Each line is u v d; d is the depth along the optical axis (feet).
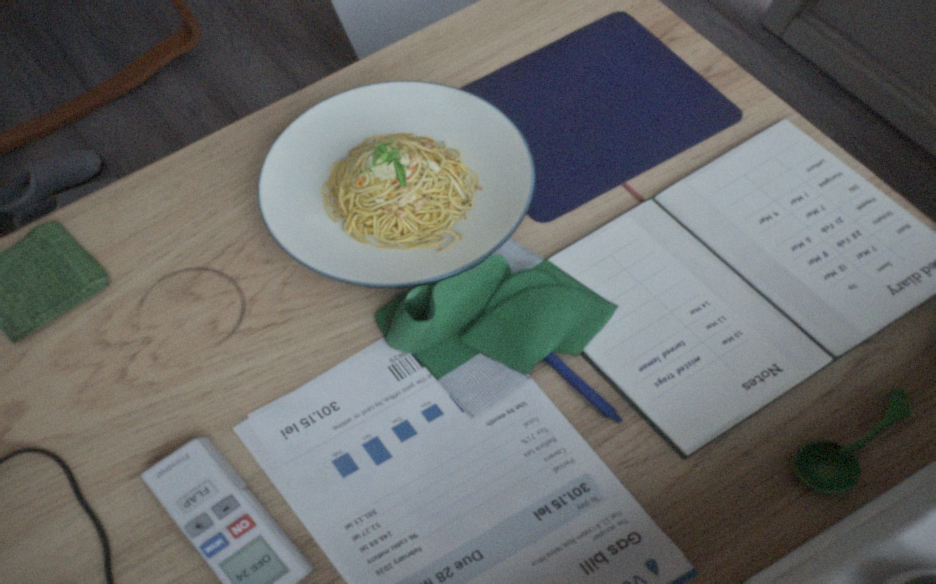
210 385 1.562
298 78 4.834
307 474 1.467
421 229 1.581
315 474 1.465
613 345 1.495
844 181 1.593
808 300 1.501
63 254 1.677
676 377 1.459
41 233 1.701
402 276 1.496
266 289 1.638
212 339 1.602
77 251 1.689
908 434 1.410
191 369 1.579
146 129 4.775
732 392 1.439
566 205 1.651
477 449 1.459
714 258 1.562
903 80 4.099
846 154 1.650
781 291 1.516
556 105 1.755
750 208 1.587
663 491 1.407
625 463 1.432
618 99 1.748
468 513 1.413
